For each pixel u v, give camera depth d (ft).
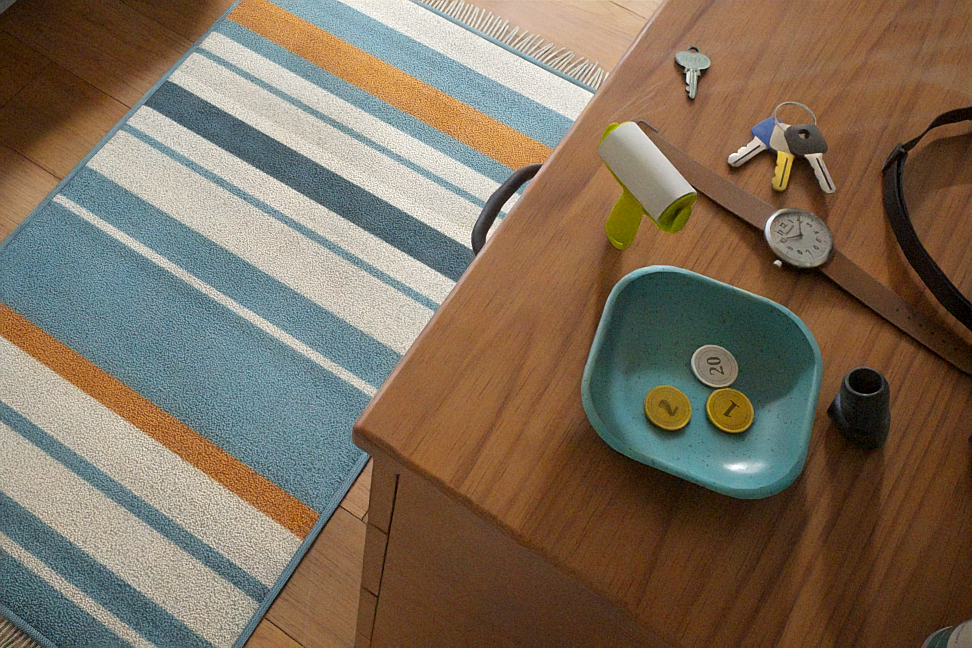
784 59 2.301
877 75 2.285
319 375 4.748
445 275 5.033
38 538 4.341
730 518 1.776
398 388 1.879
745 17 2.361
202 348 4.797
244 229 5.129
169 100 5.522
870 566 1.741
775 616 1.696
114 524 4.380
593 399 1.801
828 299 1.997
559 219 2.072
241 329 4.852
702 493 1.797
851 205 2.109
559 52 5.800
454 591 2.336
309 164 5.338
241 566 4.308
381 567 2.601
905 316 1.972
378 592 2.824
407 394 1.874
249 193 5.238
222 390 4.696
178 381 4.712
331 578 4.317
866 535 1.768
